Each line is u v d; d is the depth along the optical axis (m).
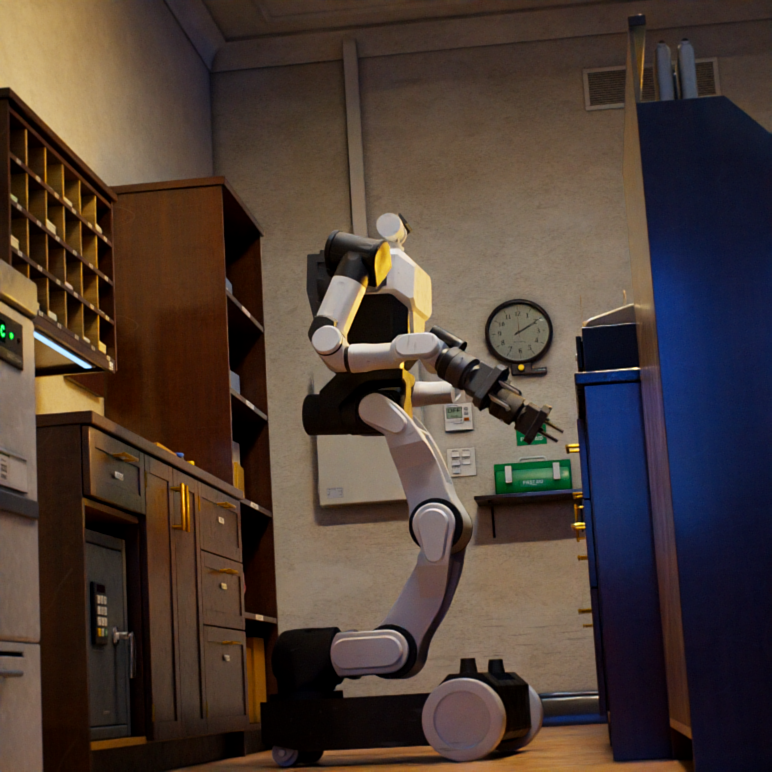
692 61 2.963
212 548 5.121
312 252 7.687
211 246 5.752
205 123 7.715
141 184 5.812
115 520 4.276
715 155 2.852
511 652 7.265
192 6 7.353
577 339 3.859
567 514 7.339
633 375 3.788
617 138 7.604
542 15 7.681
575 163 7.608
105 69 6.059
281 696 4.417
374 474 7.346
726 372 2.786
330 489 7.358
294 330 7.633
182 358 5.695
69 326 4.632
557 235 7.560
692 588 2.732
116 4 6.284
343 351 4.284
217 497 5.247
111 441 4.115
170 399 5.676
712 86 7.586
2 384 2.563
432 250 7.619
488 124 7.690
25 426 2.654
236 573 5.284
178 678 4.582
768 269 2.807
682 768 3.187
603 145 7.607
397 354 4.220
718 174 2.846
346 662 4.386
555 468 7.139
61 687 3.836
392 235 4.590
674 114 2.873
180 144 7.171
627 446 3.774
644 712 3.669
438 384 4.831
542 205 7.593
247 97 7.857
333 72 7.826
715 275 2.816
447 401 4.827
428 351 4.191
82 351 4.592
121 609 4.267
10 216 4.075
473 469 7.415
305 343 7.616
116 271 5.778
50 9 5.442
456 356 4.182
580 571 7.289
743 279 2.809
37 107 5.227
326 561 7.433
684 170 2.854
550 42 7.722
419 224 7.648
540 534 7.338
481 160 7.664
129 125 6.339
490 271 7.569
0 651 2.477
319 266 4.588
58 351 4.624
